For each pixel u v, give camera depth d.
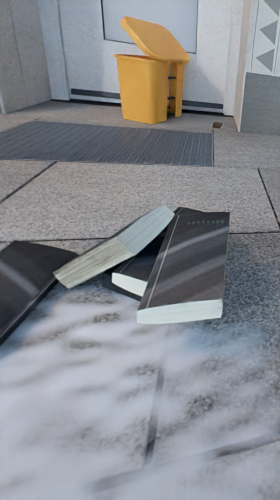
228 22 1.627
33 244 0.465
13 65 1.214
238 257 0.569
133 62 1.251
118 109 1.537
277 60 1.389
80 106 1.475
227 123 1.615
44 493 0.248
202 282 0.357
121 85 1.308
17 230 0.546
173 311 0.336
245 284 0.505
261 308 0.462
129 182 0.792
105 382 0.331
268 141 1.395
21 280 0.405
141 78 1.272
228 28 1.640
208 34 1.624
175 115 1.539
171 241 0.425
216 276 0.366
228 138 1.339
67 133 1.081
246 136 1.420
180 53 1.447
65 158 0.875
